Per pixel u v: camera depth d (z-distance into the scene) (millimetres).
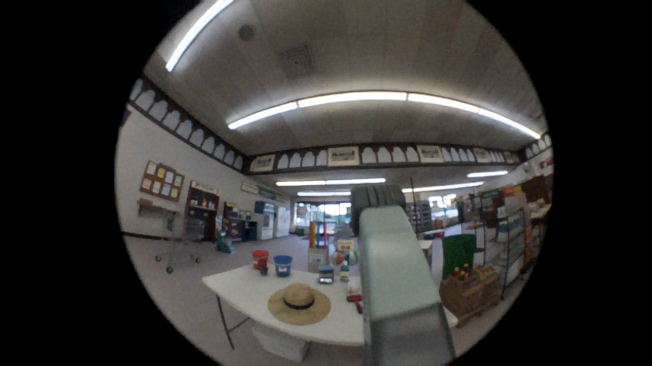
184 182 1940
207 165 2769
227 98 1911
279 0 484
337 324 319
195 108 1795
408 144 3681
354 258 1972
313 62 1533
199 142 2403
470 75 1052
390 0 475
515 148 2176
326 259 2209
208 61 953
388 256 107
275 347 298
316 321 332
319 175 4509
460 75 1174
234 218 3387
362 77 1822
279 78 1779
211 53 849
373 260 107
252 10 504
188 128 1938
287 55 1351
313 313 385
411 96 1949
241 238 3649
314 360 281
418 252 102
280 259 912
